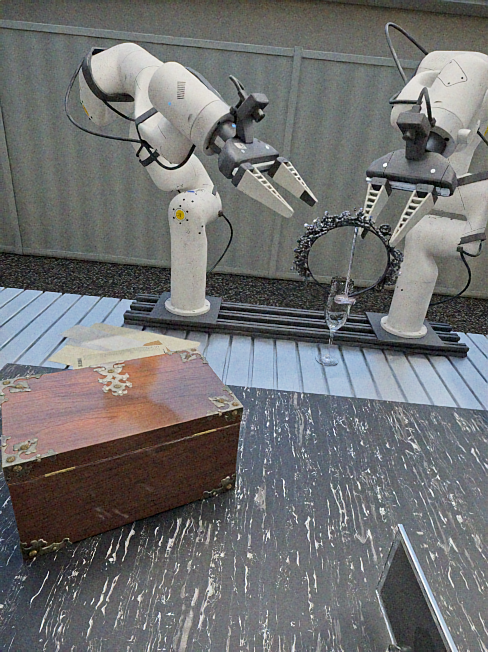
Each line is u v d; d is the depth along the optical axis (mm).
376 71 3282
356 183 3651
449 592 571
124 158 3630
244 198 3741
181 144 727
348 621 527
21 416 563
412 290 1122
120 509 599
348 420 879
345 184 3658
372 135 3481
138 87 779
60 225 3908
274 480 718
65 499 547
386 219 3776
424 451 815
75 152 3624
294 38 4300
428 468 776
